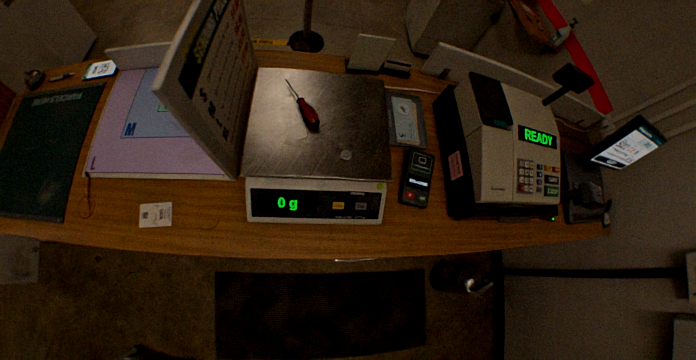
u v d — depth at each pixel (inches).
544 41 37.29
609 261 30.13
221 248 18.27
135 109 19.07
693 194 16.24
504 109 19.04
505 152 19.04
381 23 79.85
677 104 17.47
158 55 19.10
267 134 17.55
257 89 18.35
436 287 55.97
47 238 14.15
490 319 59.15
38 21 29.65
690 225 16.54
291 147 17.68
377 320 53.22
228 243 18.49
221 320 46.29
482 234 23.59
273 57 23.88
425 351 53.54
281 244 19.39
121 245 16.23
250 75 21.41
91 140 17.45
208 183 19.30
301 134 18.10
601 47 28.81
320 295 52.24
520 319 49.99
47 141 15.89
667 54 17.17
